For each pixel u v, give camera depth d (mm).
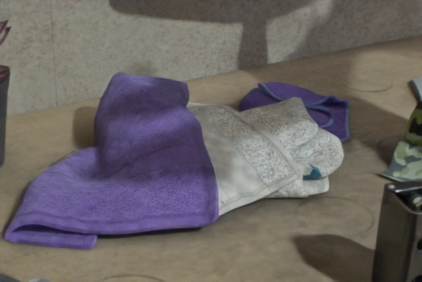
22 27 829
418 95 908
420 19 1150
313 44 1056
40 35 843
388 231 532
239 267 586
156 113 691
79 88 892
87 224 612
